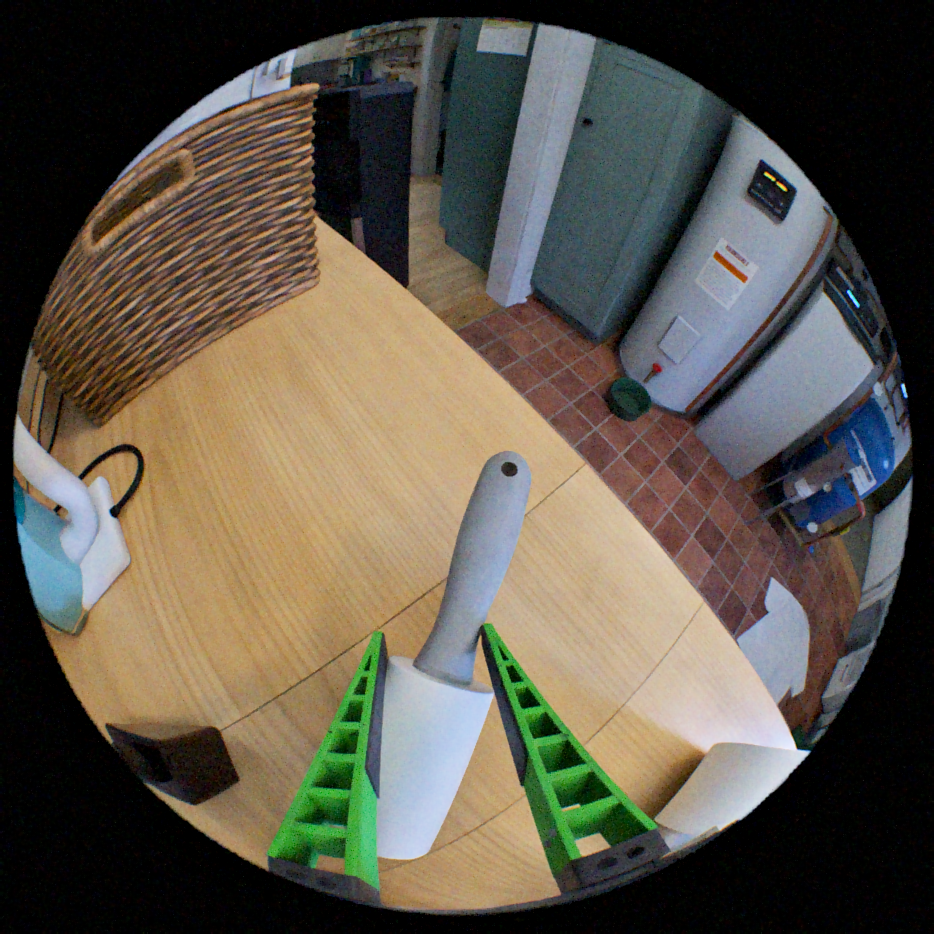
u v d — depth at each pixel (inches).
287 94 5.57
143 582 8.12
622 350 63.26
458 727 4.87
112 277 6.52
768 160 17.86
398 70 65.39
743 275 33.86
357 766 2.96
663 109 24.33
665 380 55.37
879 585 38.37
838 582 48.20
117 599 7.62
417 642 8.70
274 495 9.99
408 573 9.48
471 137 49.85
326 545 9.55
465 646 5.90
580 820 2.21
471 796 6.88
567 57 22.08
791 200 19.40
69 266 3.95
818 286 30.22
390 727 4.81
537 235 55.91
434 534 10.04
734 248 32.43
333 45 55.01
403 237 55.70
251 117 5.68
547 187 45.70
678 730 7.85
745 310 37.41
